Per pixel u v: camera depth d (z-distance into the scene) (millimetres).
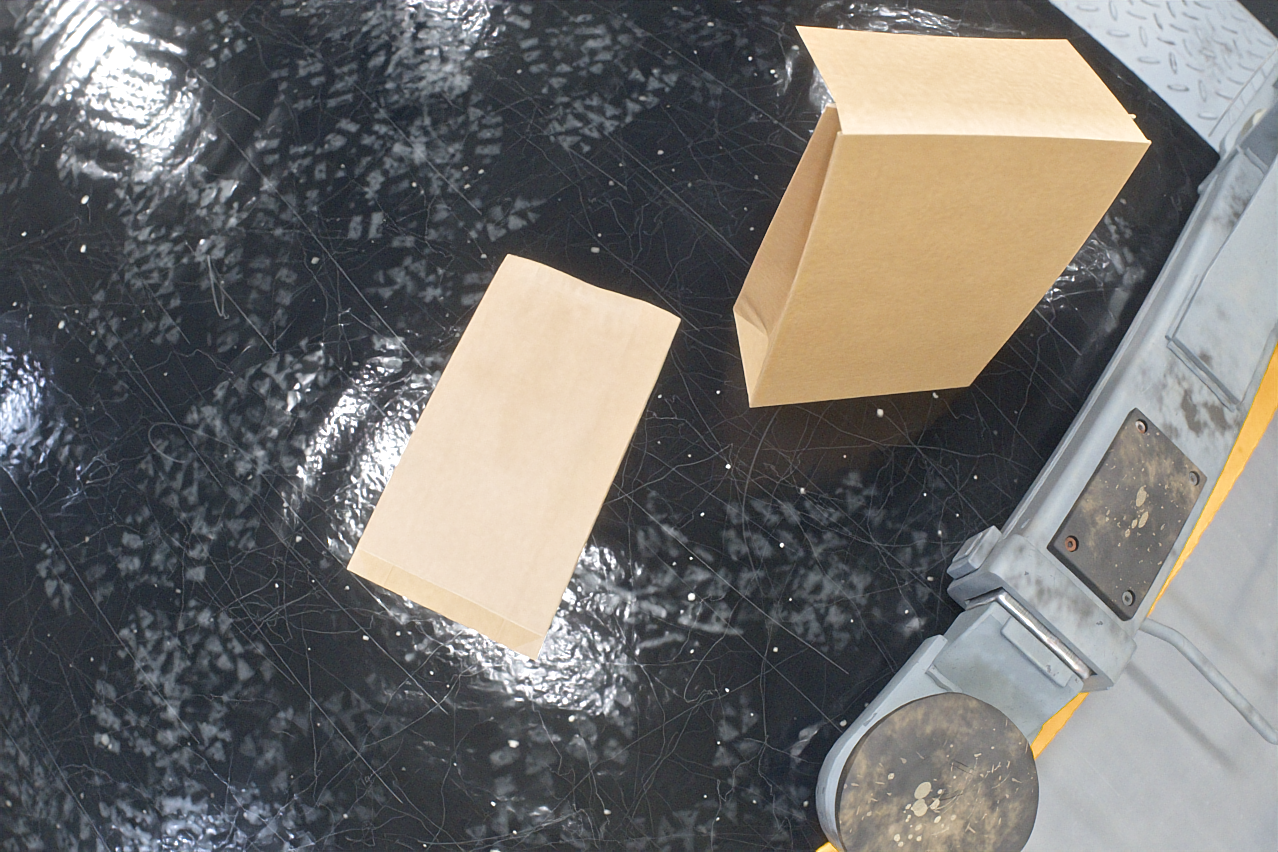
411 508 620
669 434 644
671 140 732
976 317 545
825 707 579
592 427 639
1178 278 581
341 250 692
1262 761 553
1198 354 543
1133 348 577
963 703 456
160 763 551
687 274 688
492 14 783
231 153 728
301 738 564
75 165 729
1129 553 493
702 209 709
